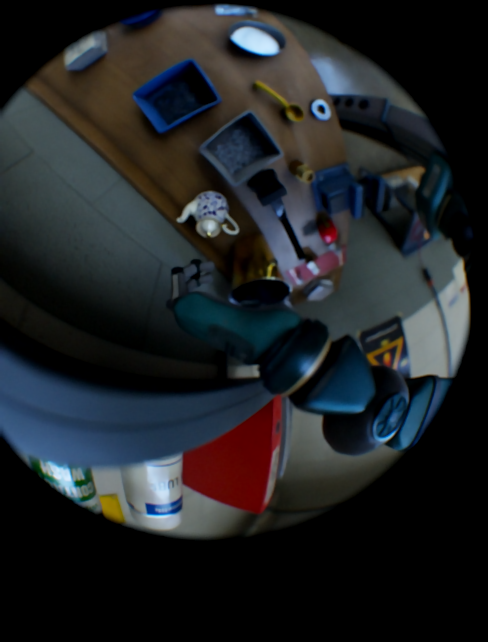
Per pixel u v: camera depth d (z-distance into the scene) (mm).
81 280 192
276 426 138
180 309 128
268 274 407
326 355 68
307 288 846
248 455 115
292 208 453
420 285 388
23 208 100
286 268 719
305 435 502
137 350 244
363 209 273
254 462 101
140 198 367
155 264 356
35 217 124
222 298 599
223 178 395
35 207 122
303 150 289
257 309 110
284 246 601
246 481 76
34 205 120
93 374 90
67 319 154
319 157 292
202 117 251
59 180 163
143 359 244
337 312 875
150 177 387
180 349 333
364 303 752
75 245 193
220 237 583
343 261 639
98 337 191
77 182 202
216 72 143
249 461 106
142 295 297
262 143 293
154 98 193
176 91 183
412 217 356
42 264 134
